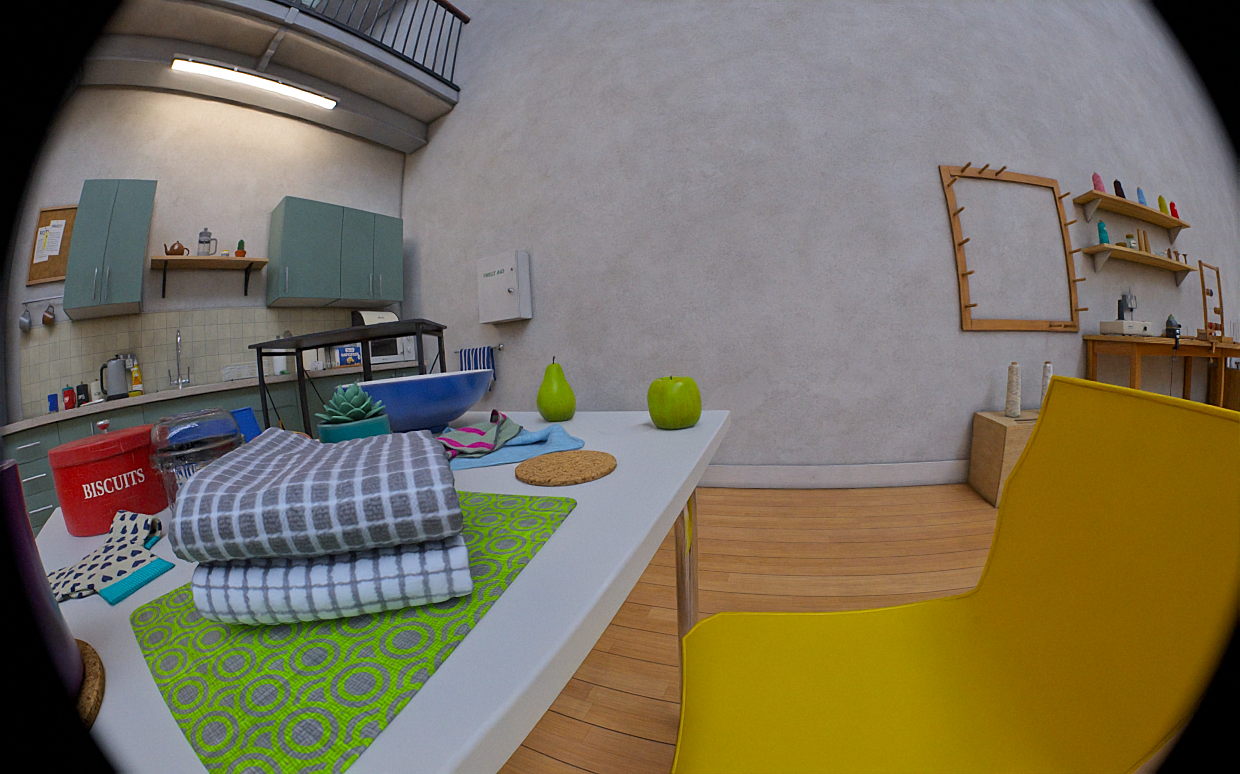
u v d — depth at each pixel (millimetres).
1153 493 113
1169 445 101
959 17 1156
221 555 85
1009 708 183
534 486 320
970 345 1620
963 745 180
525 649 125
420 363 1515
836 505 1767
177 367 1186
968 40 1194
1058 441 265
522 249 2526
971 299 1585
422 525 137
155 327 1048
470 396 570
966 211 1513
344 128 2130
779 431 2080
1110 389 190
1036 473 296
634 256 2251
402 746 70
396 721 79
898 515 1527
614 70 2115
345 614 116
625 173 2199
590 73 2176
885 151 1637
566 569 187
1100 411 205
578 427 574
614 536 223
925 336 1719
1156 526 99
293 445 194
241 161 1435
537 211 2450
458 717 87
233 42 782
